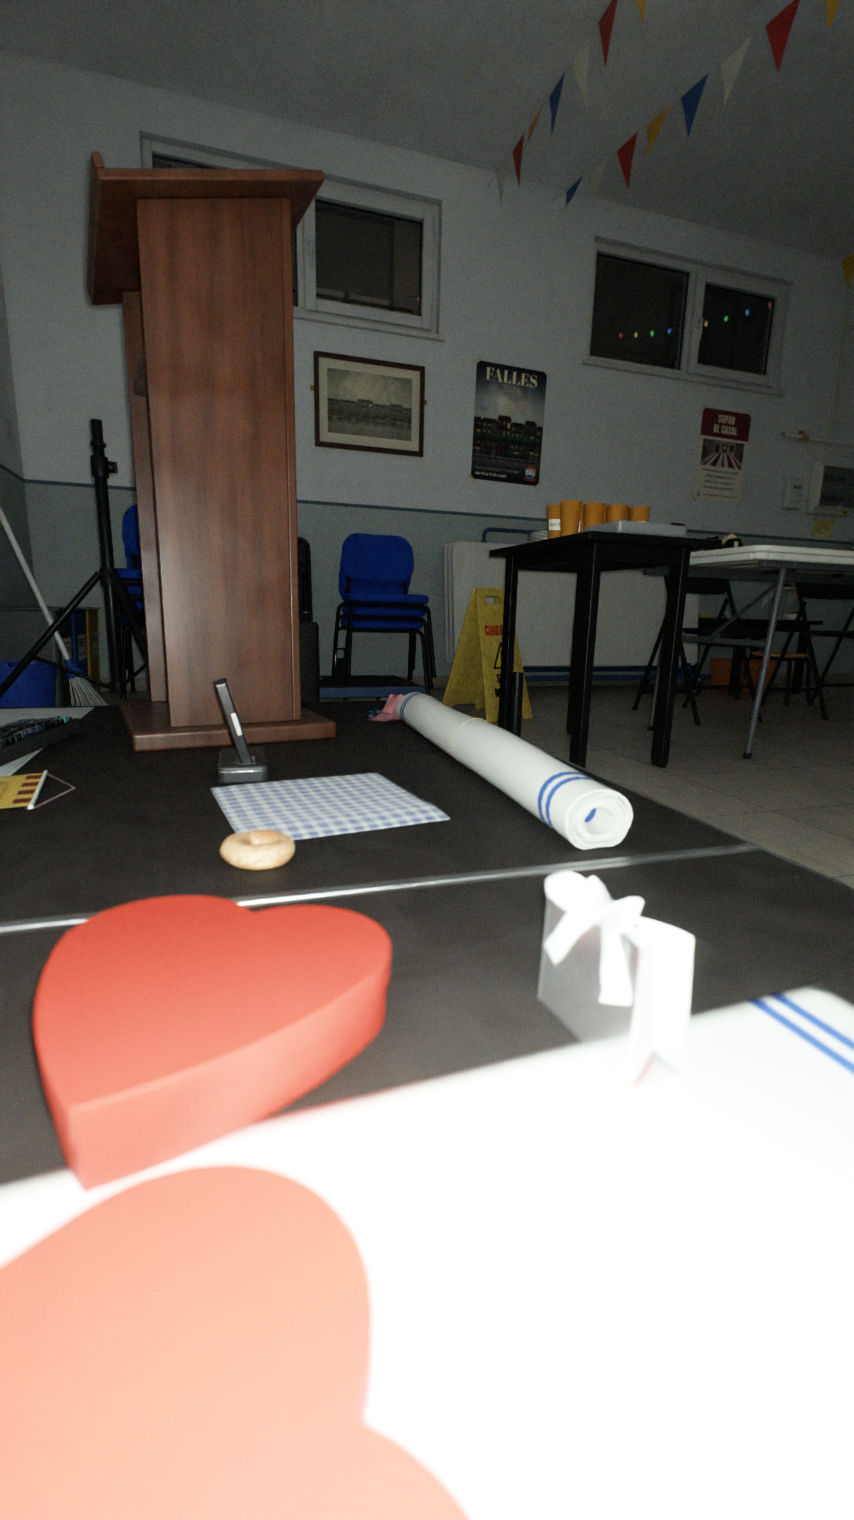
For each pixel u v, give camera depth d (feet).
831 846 4.894
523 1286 0.980
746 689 14.923
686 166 12.156
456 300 12.754
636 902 1.414
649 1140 1.260
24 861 2.537
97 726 5.320
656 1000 1.402
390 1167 1.184
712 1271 1.010
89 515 11.644
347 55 9.905
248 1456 0.633
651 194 12.995
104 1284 0.789
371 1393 0.733
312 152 11.476
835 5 7.583
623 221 13.415
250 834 2.662
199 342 4.224
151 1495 0.603
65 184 10.527
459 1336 0.910
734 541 8.108
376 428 12.784
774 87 10.286
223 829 2.958
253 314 4.336
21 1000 1.656
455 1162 1.198
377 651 13.805
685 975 1.390
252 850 2.498
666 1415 0.826
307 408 12.358
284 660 4.918
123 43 9.789
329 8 9.131
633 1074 1.388
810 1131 1.292
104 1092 1.099
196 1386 0.688
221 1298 0.777
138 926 1.676
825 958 1.966
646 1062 1.407
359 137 11.633
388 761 4.364
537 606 13.553
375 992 1.503
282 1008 1.346
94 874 2.433
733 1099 1.373
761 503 15.948
